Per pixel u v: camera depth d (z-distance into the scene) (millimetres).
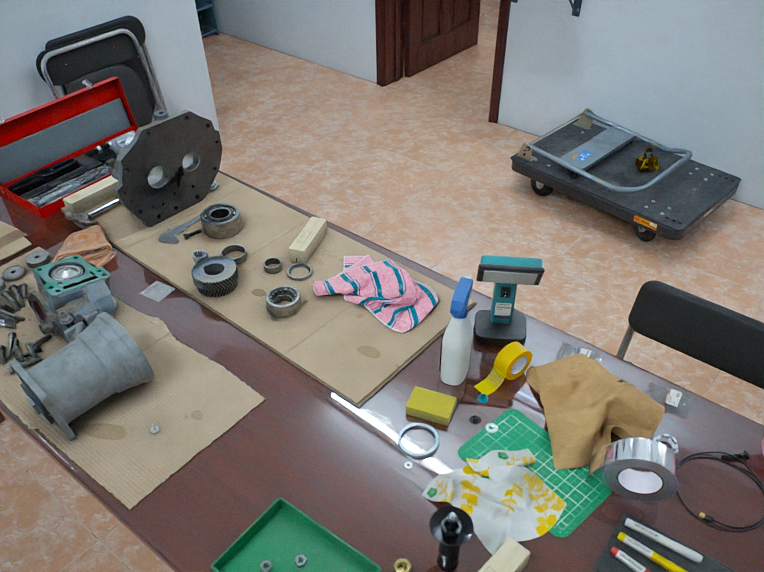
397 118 4145
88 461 1399
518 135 3968
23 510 2160
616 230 3253
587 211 3376
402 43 4433
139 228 2003
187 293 1790
